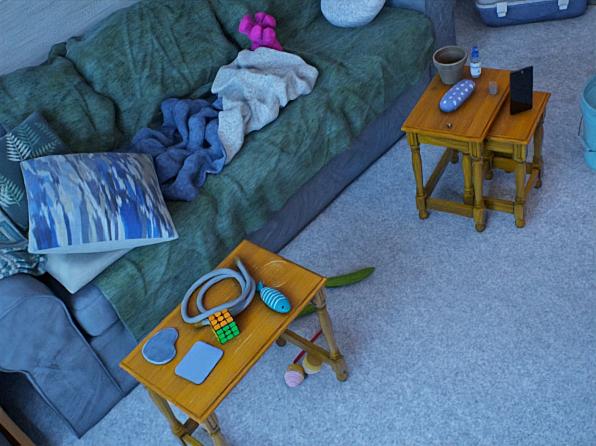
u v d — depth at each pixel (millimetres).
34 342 1959
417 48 2718
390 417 2067
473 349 2171
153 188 2103
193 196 2235
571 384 2023
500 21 3369
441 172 2650
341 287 2457
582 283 2260
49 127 2240
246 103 2419
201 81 2619
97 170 2049
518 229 2477
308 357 2202
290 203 2583
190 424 2073
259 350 1746
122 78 2440
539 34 3298
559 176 2618
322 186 2687
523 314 2223
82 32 2666
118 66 2431
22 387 2442
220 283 1931
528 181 2484
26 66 2557
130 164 2136
